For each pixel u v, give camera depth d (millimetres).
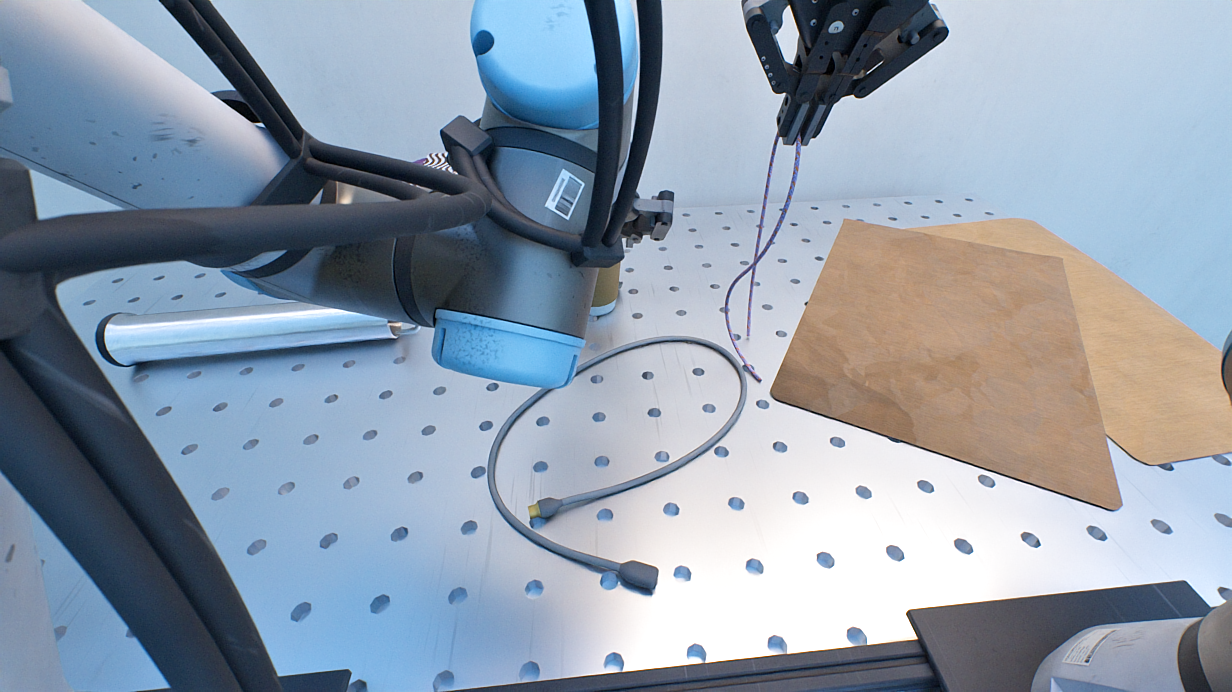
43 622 77
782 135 377
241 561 362
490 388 504
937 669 282
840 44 313
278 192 181
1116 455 423
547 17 182
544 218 195
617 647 316
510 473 418
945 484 404
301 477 417
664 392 487
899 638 318
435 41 681
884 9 287
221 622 71
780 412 466
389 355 535
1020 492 397
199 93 167
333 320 516
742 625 325
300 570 357
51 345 55
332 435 452
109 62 140
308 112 718
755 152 821
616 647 316
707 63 732
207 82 683
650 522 382
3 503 68
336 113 723
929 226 742
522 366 194
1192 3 748
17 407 51
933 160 861
